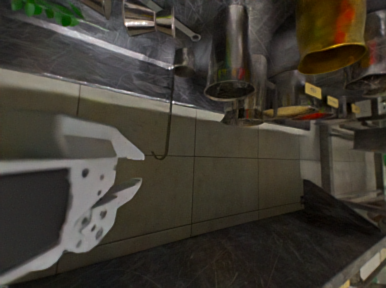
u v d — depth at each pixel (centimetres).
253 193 58.3
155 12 24.2
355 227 56.0
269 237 45.7
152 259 34.3
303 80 40.4
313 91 40.7
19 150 6.7
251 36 30.3
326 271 33.6
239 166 55.7
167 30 24.8
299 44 22.4
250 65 23.6
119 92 36.3
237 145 55.9
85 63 32.6
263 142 63.1
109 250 34.8
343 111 57.0
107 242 34.7
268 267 33.7
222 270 32.1
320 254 39.3
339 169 95.4
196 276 30.3
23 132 6.8
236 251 38.4
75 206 5.4
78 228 7.1
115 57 35.4
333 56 23.1
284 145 70.0
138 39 32.5
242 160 56.7
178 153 44.2
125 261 33.5
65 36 31.3
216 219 49.3
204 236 44.1
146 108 40.6
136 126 39.0
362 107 121.8
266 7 24.5
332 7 18.5
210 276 30.5
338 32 18.3
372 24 24.3
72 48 31.7
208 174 48.9
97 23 29.1
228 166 53.2
